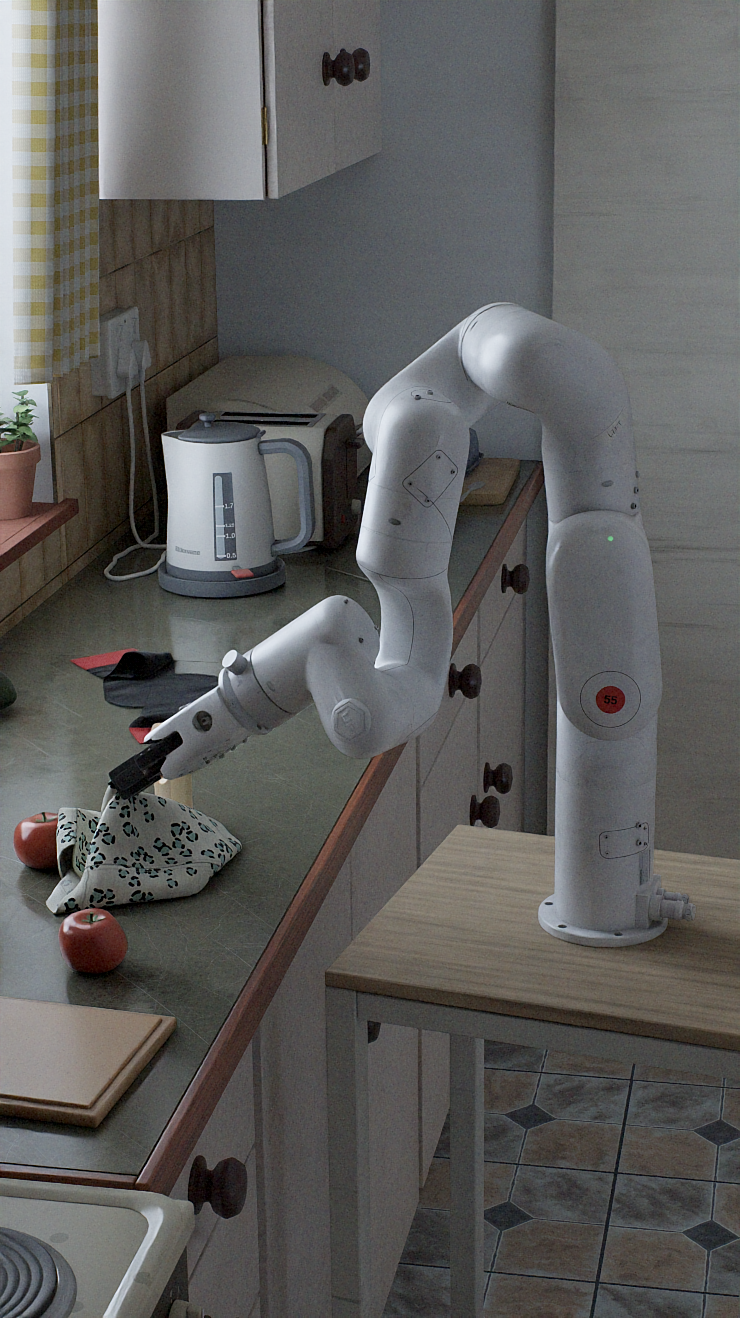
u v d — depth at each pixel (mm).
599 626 1973
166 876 2174
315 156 3347
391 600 2101
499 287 3956
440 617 2091
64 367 3034
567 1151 3464
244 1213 2109
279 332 4058
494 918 2192
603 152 3803
